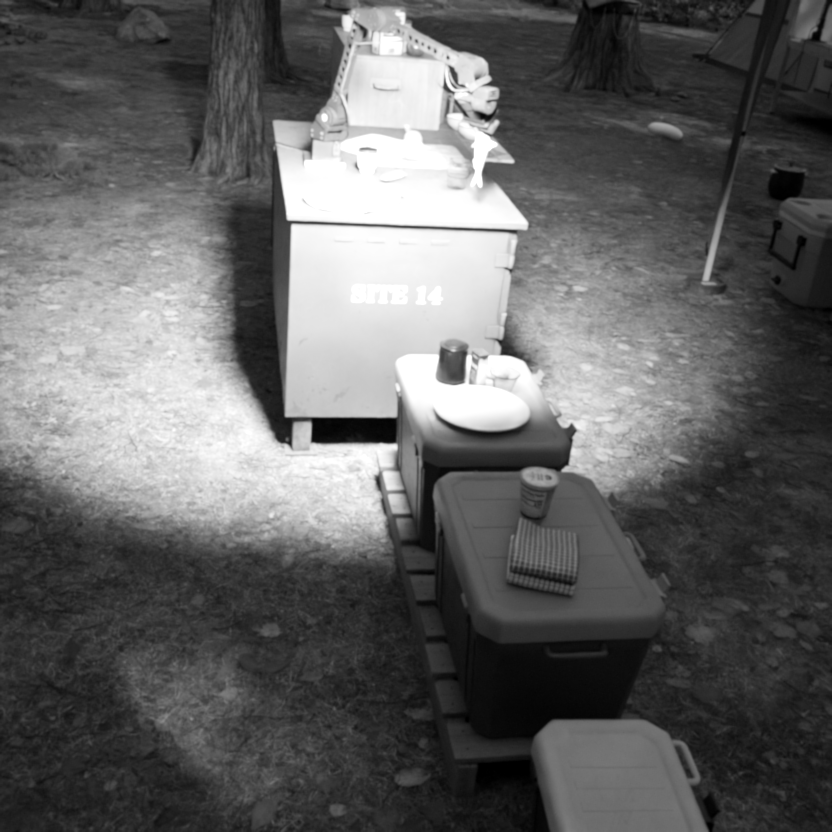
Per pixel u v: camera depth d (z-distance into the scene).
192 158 6.710
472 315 3.358
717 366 4.513
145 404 3.719
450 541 2.359
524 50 12.639
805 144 9.079
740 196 7.223
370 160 3.522
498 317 3.382
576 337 4.653
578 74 10.490
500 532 2.367
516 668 2.155
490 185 3.571
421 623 2.621
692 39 15.315
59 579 2.796
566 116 9.189
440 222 3.169
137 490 3.217
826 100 9.938
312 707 2.460
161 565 2.893
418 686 2.558
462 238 3.224
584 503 2.514
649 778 1.965
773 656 2.791
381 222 3.138
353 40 3.345
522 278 5.291
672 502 3.456
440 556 2.538
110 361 4.004
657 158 8.038
